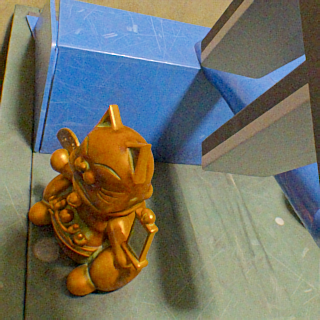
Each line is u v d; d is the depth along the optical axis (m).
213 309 0.247
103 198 0.212
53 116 0.288
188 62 0.296
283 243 0.306
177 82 0.296
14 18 0.443
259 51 0.119
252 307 0.256
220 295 0.256
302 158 0.106
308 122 0.083
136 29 0.312
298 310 0.265
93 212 0.227
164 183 0.317
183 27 0.342
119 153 0.213
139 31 0.311
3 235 0.243
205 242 0.285
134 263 0.212
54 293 0.226
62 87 0.277
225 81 0.256
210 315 0.244
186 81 0.298
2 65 0.510
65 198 0.245
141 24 0.321
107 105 0.293
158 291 0.245
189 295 0.250
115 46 0.282
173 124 0.316
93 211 0.227
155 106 0.303
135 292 0.240
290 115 0.079
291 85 0.079
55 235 0.240
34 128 0.314
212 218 0.304
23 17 0.450
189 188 0.321
